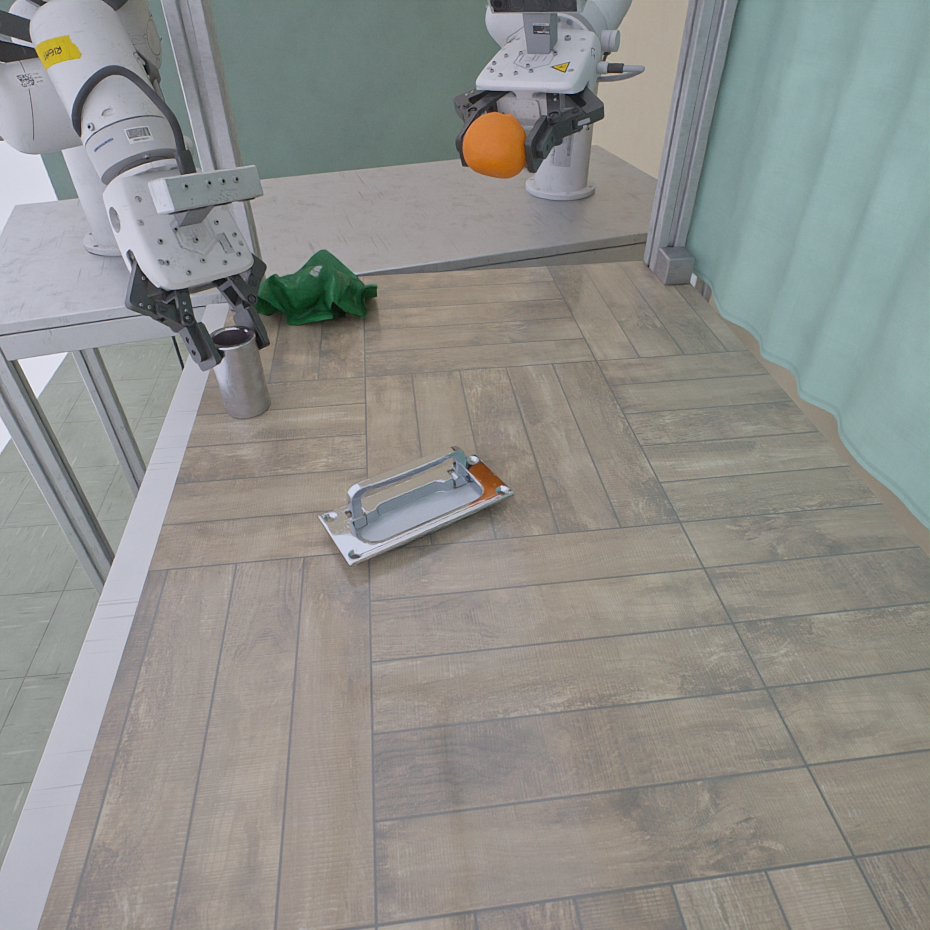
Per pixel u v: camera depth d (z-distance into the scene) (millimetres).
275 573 512
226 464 611
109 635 473
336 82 2517
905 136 527
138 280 578
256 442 635
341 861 359
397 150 2692
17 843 369
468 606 488
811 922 337
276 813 378
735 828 371
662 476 596
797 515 558
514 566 517
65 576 1601
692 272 917
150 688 438
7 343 860
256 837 368
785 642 463
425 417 665
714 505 568
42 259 989
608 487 585
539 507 566
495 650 459
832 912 340
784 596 494
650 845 364
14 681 1386
